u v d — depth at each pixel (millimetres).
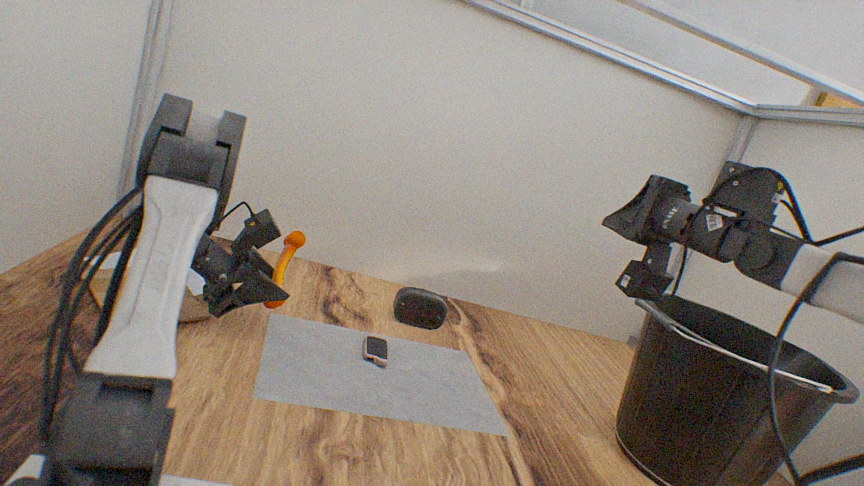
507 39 1182
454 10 1147
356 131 1194
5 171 722
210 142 589
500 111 1229
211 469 561
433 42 1161
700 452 769
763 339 946
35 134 768
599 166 1306
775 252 547
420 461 687
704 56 1375
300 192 1217
